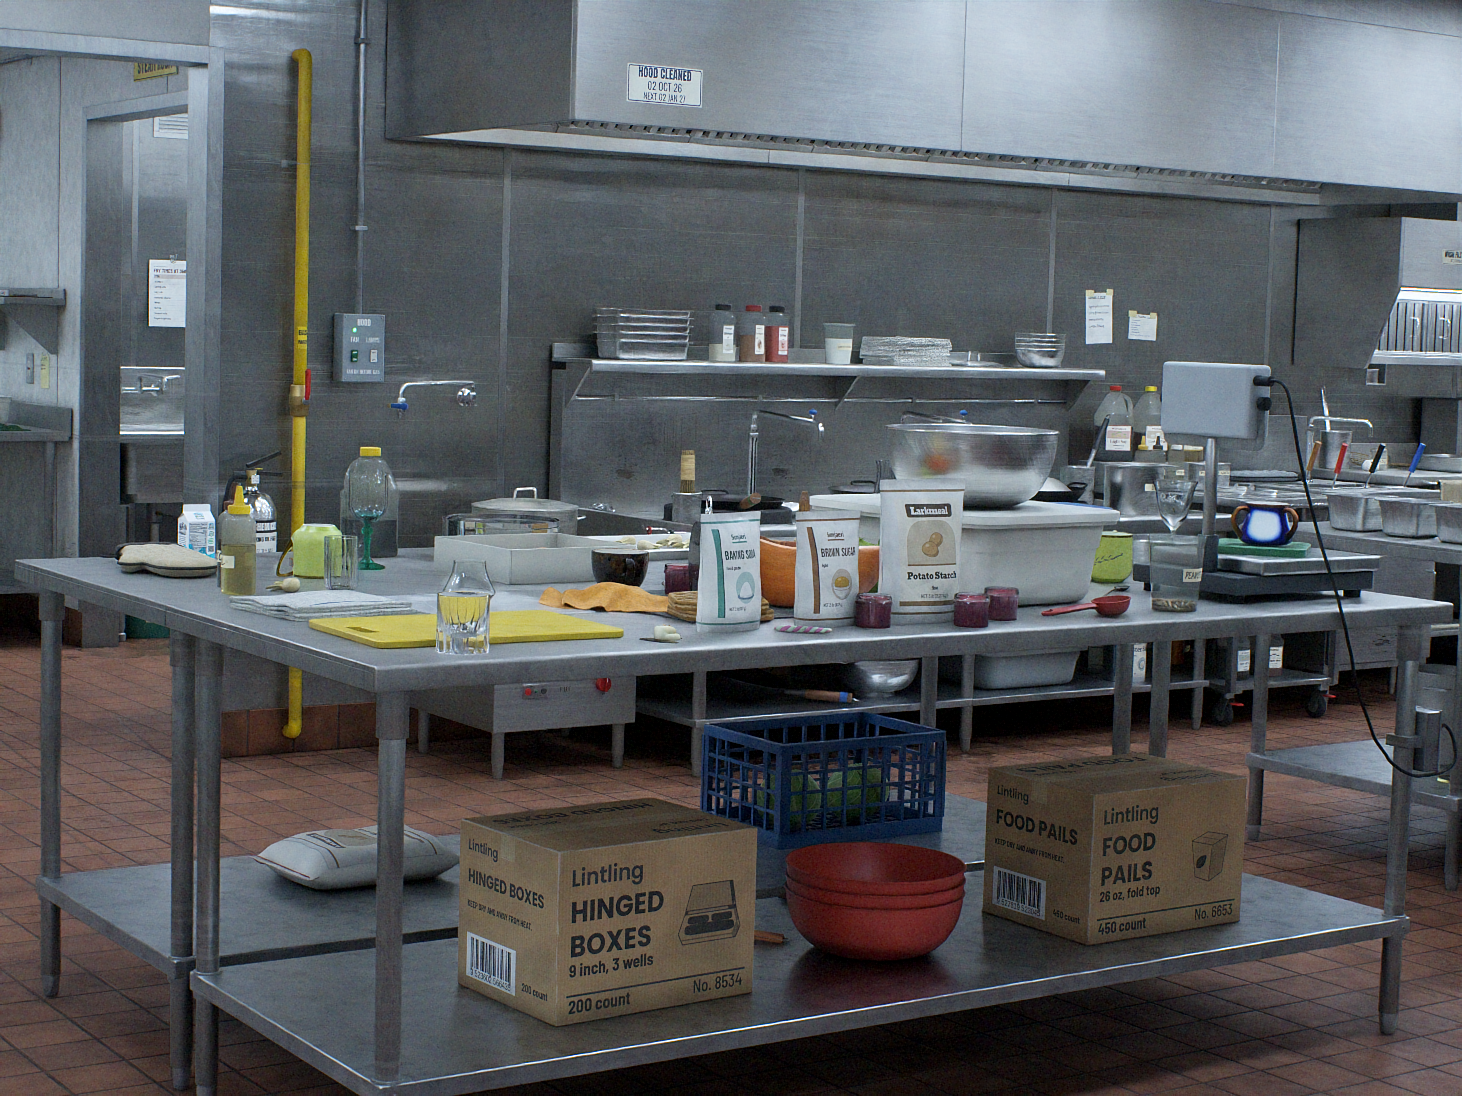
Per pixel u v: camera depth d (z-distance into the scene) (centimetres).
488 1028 414.1
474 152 825.3
